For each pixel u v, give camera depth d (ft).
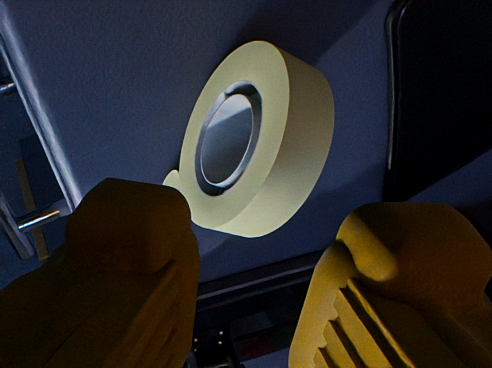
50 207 0.802
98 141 0.499
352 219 0.185
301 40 0.483
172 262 0.187
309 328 0.208
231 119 0.478
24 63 0.420
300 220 0.701
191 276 0.200
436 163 0.674
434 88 0.566
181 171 0.525
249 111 0.468
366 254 0.173
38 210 0.803
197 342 0.786
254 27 0.457
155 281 0.174
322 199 0.681
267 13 0.451
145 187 0.186
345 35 0.494
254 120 0.414
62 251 0.204
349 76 0.534
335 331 0.189
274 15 0.454
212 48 0.460
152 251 0.173
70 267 0.187
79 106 0.463
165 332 0.192
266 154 0.396
